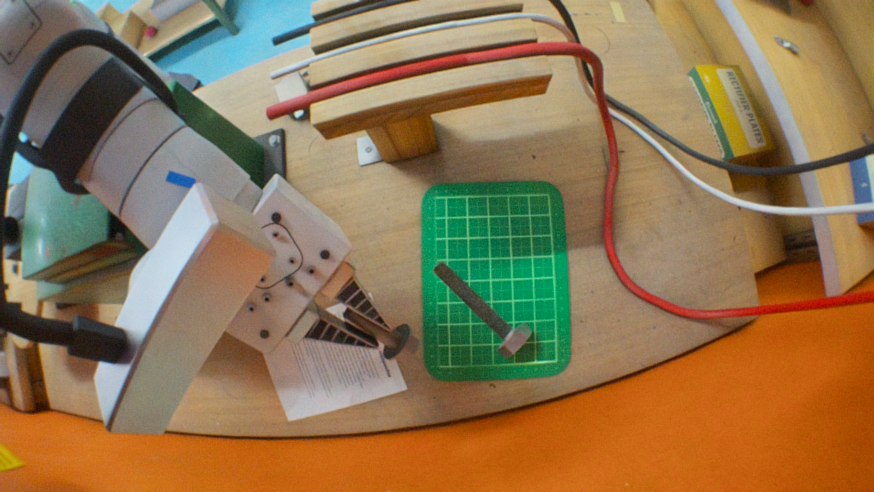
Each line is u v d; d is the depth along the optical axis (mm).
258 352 388
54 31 67
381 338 262
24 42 54
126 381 61
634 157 428
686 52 746
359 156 430
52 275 177
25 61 58
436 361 384
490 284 399
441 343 388
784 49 335
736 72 593
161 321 66
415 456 313
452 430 371
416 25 246
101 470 199
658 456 204
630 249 407
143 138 121
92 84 93
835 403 141
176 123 142
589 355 385
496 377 380
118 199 118
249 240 80
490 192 419
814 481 94
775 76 324
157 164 127
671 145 432
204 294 74
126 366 62
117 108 108
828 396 154
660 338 386
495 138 434
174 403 78
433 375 381
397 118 248
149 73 119
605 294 398
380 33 245
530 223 411
